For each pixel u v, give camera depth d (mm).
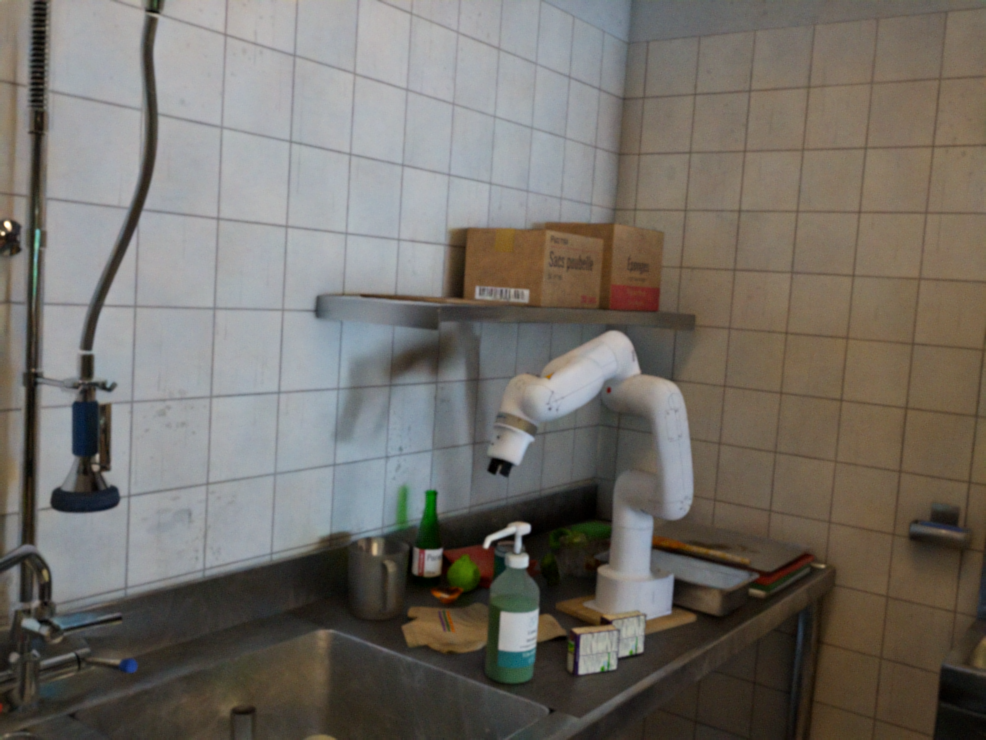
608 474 2785
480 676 1610
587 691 1578
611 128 2682
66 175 1434
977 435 2226
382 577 1827
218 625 1732
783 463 2489
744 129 2521
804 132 2432
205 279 1651
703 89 2582
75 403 1262
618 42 2665
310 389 1873
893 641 2347
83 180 1457
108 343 1518
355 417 1981
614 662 1669
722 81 2551
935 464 2280
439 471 2222
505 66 2265
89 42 1442
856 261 2369
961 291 2236
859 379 2373
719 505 2593
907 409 2312
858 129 2356
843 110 2375
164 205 1573
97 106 1462
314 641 1762
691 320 2522
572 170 2544
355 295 1945
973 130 2211
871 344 2355
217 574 1731
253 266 1731
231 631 1735
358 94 1895
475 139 2203
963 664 1929
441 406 2204
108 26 1463
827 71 2394
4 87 1349
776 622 2084
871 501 2366
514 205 2351
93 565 1536
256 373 1762
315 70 1800
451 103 2124
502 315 1843
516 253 2054
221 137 1649
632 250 2334
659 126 2659
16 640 1361
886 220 2326
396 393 2075
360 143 1913
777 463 2498
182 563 1673
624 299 2329
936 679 2293
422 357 2132
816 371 2433
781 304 2479
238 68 1661
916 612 2315
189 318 1634
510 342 2397
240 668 1627
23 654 1370
